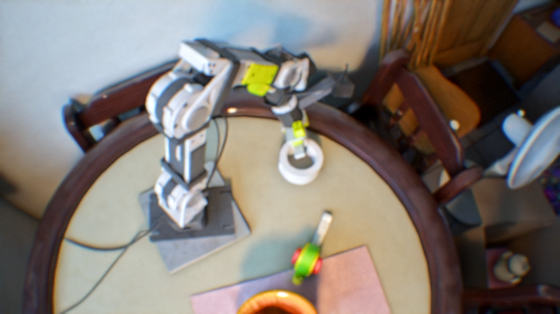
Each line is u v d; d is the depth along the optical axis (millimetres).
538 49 1718
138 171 851
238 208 813
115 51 833
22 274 960
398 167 833
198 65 436
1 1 540
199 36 949
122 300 694
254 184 843
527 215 1149
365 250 766
